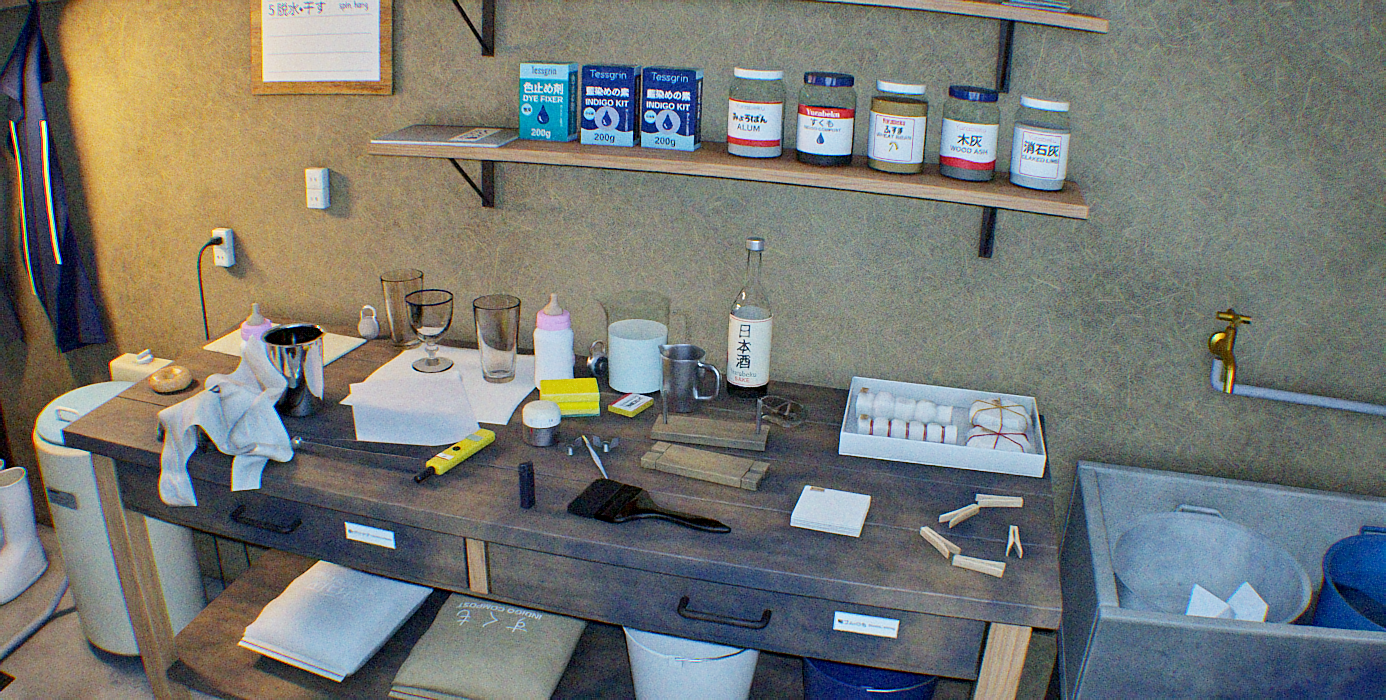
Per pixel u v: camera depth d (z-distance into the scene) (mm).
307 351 1752
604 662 2099
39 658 2236
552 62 1849
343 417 1806
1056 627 1361
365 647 1993
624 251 2044
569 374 1939
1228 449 1897
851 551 1480
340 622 1996
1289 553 1722
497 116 2002
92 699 2135
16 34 2202
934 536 1501
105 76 2181
